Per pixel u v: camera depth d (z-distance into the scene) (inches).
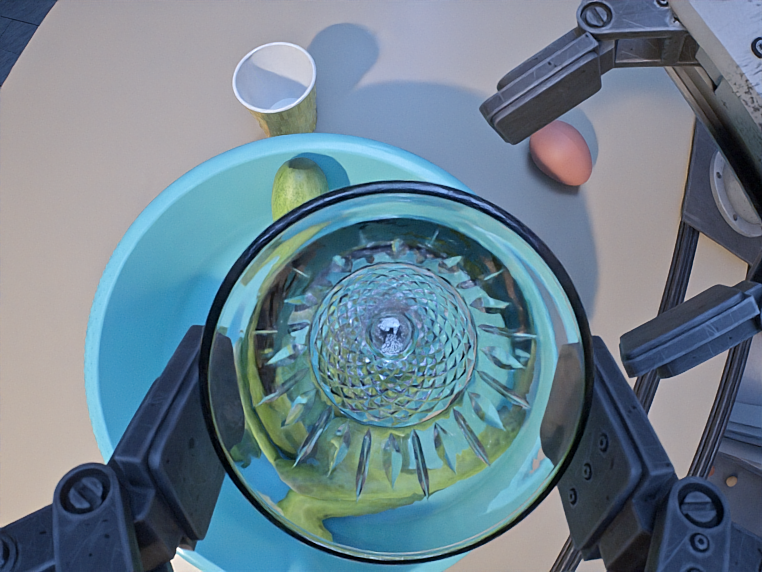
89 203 17.36
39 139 17.70
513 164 17.56
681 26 3.39
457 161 17.55
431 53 18.06
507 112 4.48
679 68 4.60
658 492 2.33
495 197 17.42
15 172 17.54
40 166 17.55
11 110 17.89
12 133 17.75
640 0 3.57
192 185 11.66
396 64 17.99
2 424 16.34
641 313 16.98
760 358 34.22
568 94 4.61
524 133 5.27
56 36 18.32
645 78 18.11
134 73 17.99
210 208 12.85
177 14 18.32
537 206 17.39
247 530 12.54
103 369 11.38
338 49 18.06
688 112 17.97
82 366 16.67
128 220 17.28
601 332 16.90
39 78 18.06
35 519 2.14
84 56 18.14
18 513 15.91
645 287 17.09
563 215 17.37
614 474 2.53
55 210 17.34
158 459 2.44
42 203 17.37
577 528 2.94
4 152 17.65
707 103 4.48
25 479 16.10
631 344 4.26
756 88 2.91
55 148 17.64
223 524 12.27
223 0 18.38
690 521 2.01
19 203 17.38
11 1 51.60
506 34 18.21
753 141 3.60
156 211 11.57
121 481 2.51
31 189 17.44
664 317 4.48
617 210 17.41
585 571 15.87
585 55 3.95
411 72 17.95
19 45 50.51
